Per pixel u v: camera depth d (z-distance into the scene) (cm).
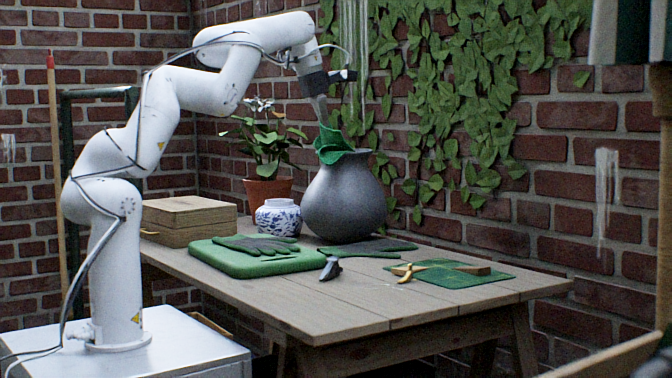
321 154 192.9
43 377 130.5
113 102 317.0
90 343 145.0
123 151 145.1
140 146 143.9
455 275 160.0
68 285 313.7
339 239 195.5
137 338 146.4
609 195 156.6
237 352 141.1
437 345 149.0
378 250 184.2
